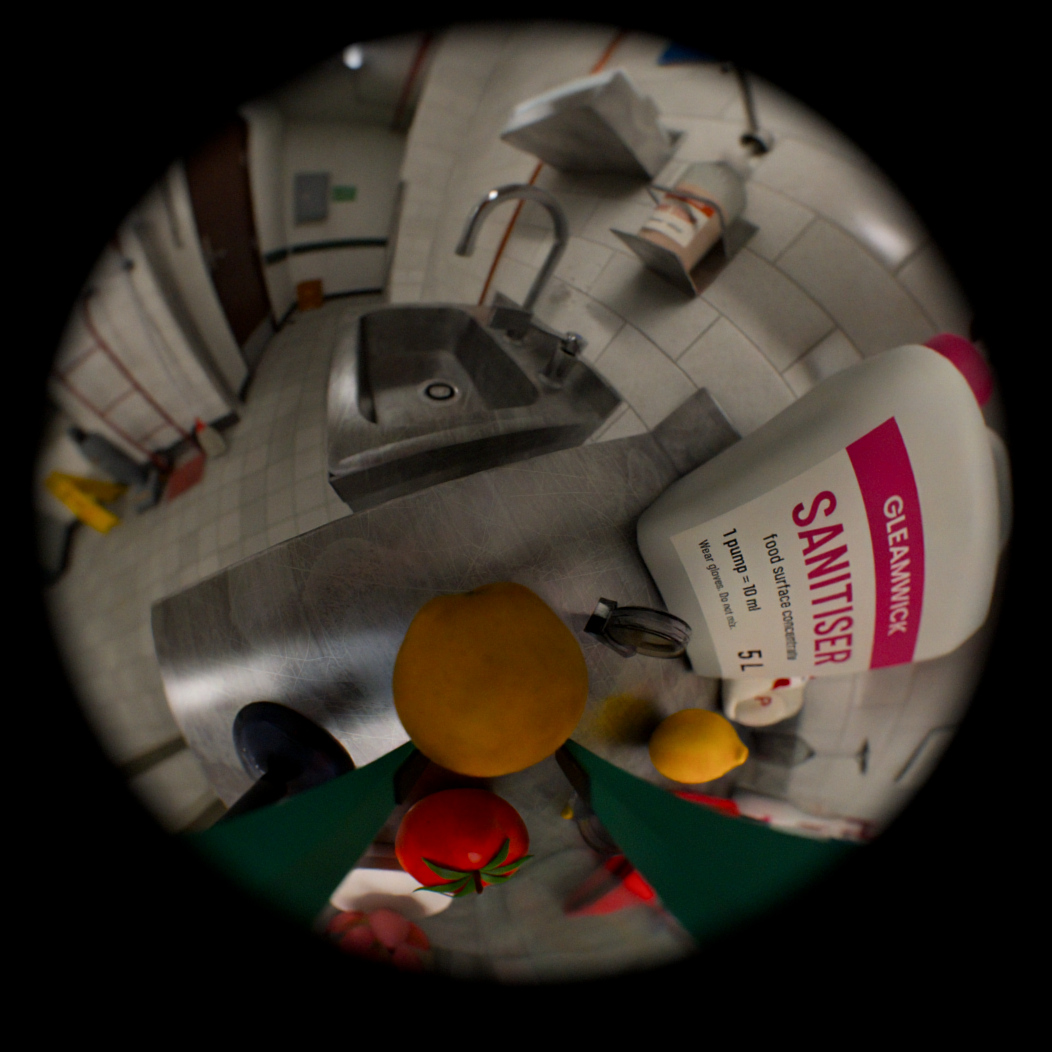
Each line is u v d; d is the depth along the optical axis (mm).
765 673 58
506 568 105
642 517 146
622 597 124
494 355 338
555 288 277
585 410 310
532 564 112
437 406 357
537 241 233
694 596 107
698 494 102
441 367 409
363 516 87
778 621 56
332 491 806
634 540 150
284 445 734
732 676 81
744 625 76
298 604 55
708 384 179
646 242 85
